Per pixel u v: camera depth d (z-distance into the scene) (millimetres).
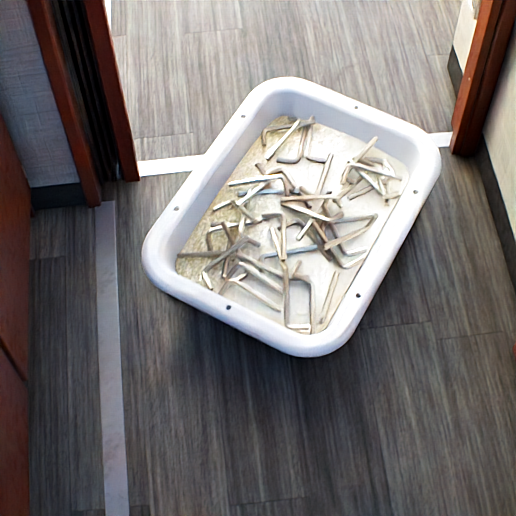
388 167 1846
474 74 1751
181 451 1652
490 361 1737
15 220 1634
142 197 1943
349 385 1716
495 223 1896
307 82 1917
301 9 2233
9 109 1630
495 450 1643
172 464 1639
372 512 1588
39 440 1663
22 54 1508
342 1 2248
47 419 1685
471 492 1603
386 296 1813
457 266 1847
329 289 1715
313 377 1726
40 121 1674
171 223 1737
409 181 1855
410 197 1761
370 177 1851
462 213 1914
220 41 2177
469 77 1781
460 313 1791
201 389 1715
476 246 1871
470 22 1897
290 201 1795
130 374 1732
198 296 1654
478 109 1845
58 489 1614
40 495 1608
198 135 2027
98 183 1921
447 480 1616
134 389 1716
